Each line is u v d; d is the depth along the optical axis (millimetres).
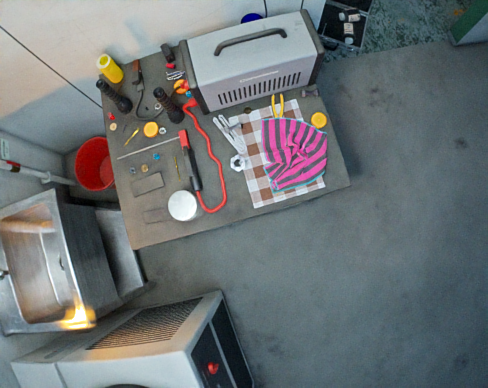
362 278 1761
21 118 1218
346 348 1693
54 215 969
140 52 1161
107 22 912
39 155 1561
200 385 785
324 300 1742
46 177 1504
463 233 1796
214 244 1792
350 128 1896
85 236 1121
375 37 1997
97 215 1614
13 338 882
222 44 850
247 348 1696
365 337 1702
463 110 1923
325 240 1796
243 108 1132
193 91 897
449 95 1939
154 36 1095
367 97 1928
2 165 1122
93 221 1229
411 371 1654
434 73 1962
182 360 783
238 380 1232
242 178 1094
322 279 1762
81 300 924
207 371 894
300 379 1661
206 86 901
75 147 1818
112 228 1604
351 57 1970
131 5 882
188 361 788
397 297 1740
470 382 1614
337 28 1943
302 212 1821
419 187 1842
